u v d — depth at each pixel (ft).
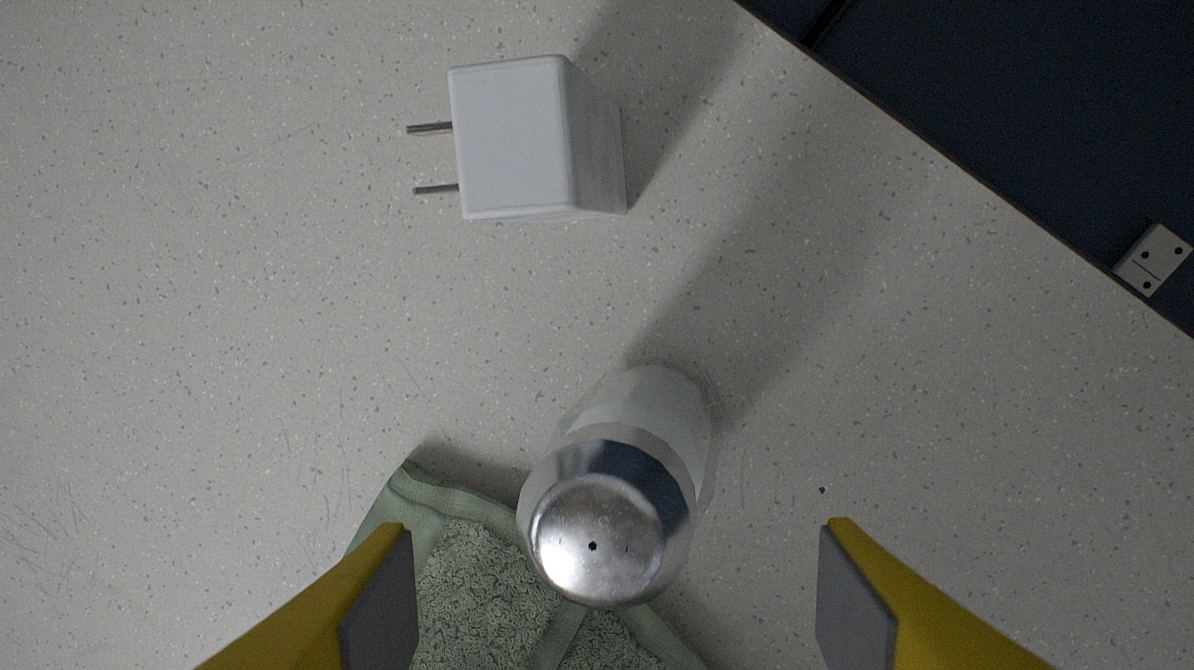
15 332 0.799
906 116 1.496
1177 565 0.641
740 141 0.653
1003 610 0.670
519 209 0.475
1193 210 1.439
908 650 0.278
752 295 0.669
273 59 0.712
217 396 0.770
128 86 0.740
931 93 1.483
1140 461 0.635
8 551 0.839
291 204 0.728
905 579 0.314
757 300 0.669
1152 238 1.432
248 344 0.756
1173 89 1.417
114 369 0.785
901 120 0.633
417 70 0.691
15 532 0.834
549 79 0.461
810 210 0.651
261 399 0.762
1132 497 0.640
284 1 0.702
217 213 0.742
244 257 0.744
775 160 0.650
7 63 0.758
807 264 0.658
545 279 0.698
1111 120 1.441
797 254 0.658
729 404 0.685
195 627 0.812
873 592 0.312
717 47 0.646
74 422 0.802
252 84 0.718
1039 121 1.460
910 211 0.638
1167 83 1.417
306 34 0.703
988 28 1.452
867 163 0.639
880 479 0.672
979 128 1.478
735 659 0.717
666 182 0.668
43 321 0.791
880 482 0.673
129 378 0.784
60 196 0.768
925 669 0.263
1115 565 0.650
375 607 0.324
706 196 0.664
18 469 0.822
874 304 0.653
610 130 0.604
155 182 0.749
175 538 0.801
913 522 0.673
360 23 0.693
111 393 0.790
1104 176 1.455
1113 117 1.439
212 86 0.725
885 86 1.497
